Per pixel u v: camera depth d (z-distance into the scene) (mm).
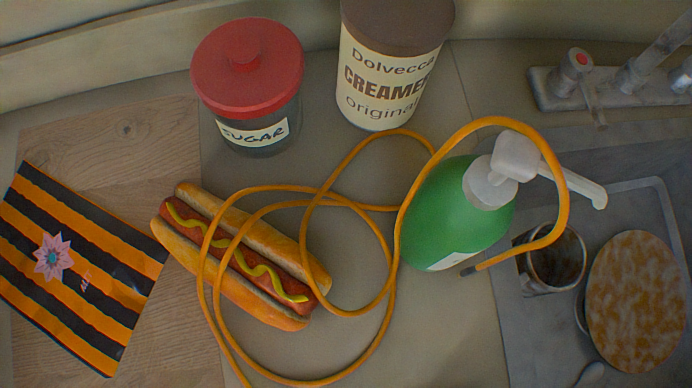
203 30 358
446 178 249
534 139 190
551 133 412
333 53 425
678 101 431
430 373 342
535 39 450
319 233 371
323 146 395
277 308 309
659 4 386
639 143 420
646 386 497
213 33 309
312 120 402
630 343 510
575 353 510
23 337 322
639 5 387
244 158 387
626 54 459
